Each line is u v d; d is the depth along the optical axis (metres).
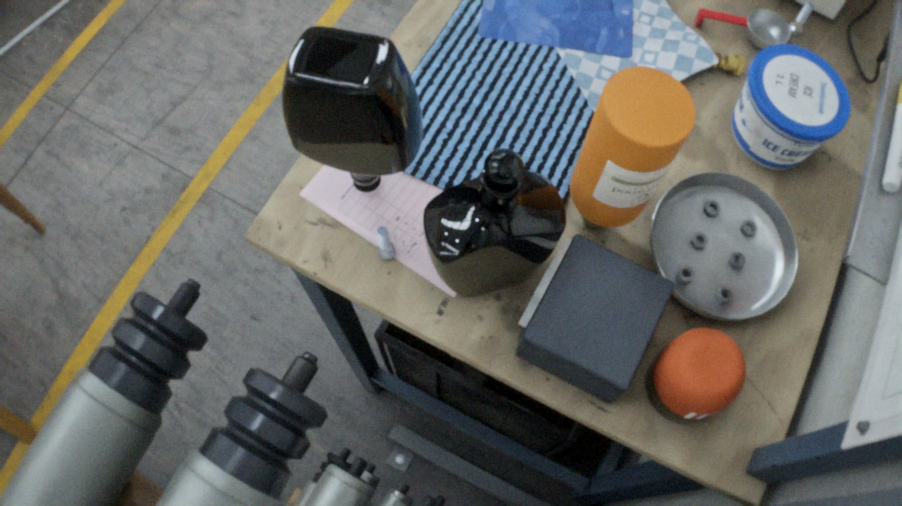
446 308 0.714
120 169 1.813
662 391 0.632
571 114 0.798
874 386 0.457
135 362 0.303
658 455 0.658
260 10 2.023
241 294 1.682
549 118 0.796
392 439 1.517
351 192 0.762
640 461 1.377
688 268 0.719
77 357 1.611
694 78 0.828
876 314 0.626
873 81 0.823
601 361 0.618
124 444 0.292
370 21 2.004
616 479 1.108
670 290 0.644
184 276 1.697
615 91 0.541
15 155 1.833
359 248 0.738
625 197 0.605
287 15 2.014
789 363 0.692
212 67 1.941
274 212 0.753
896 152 0.545
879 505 0.369
